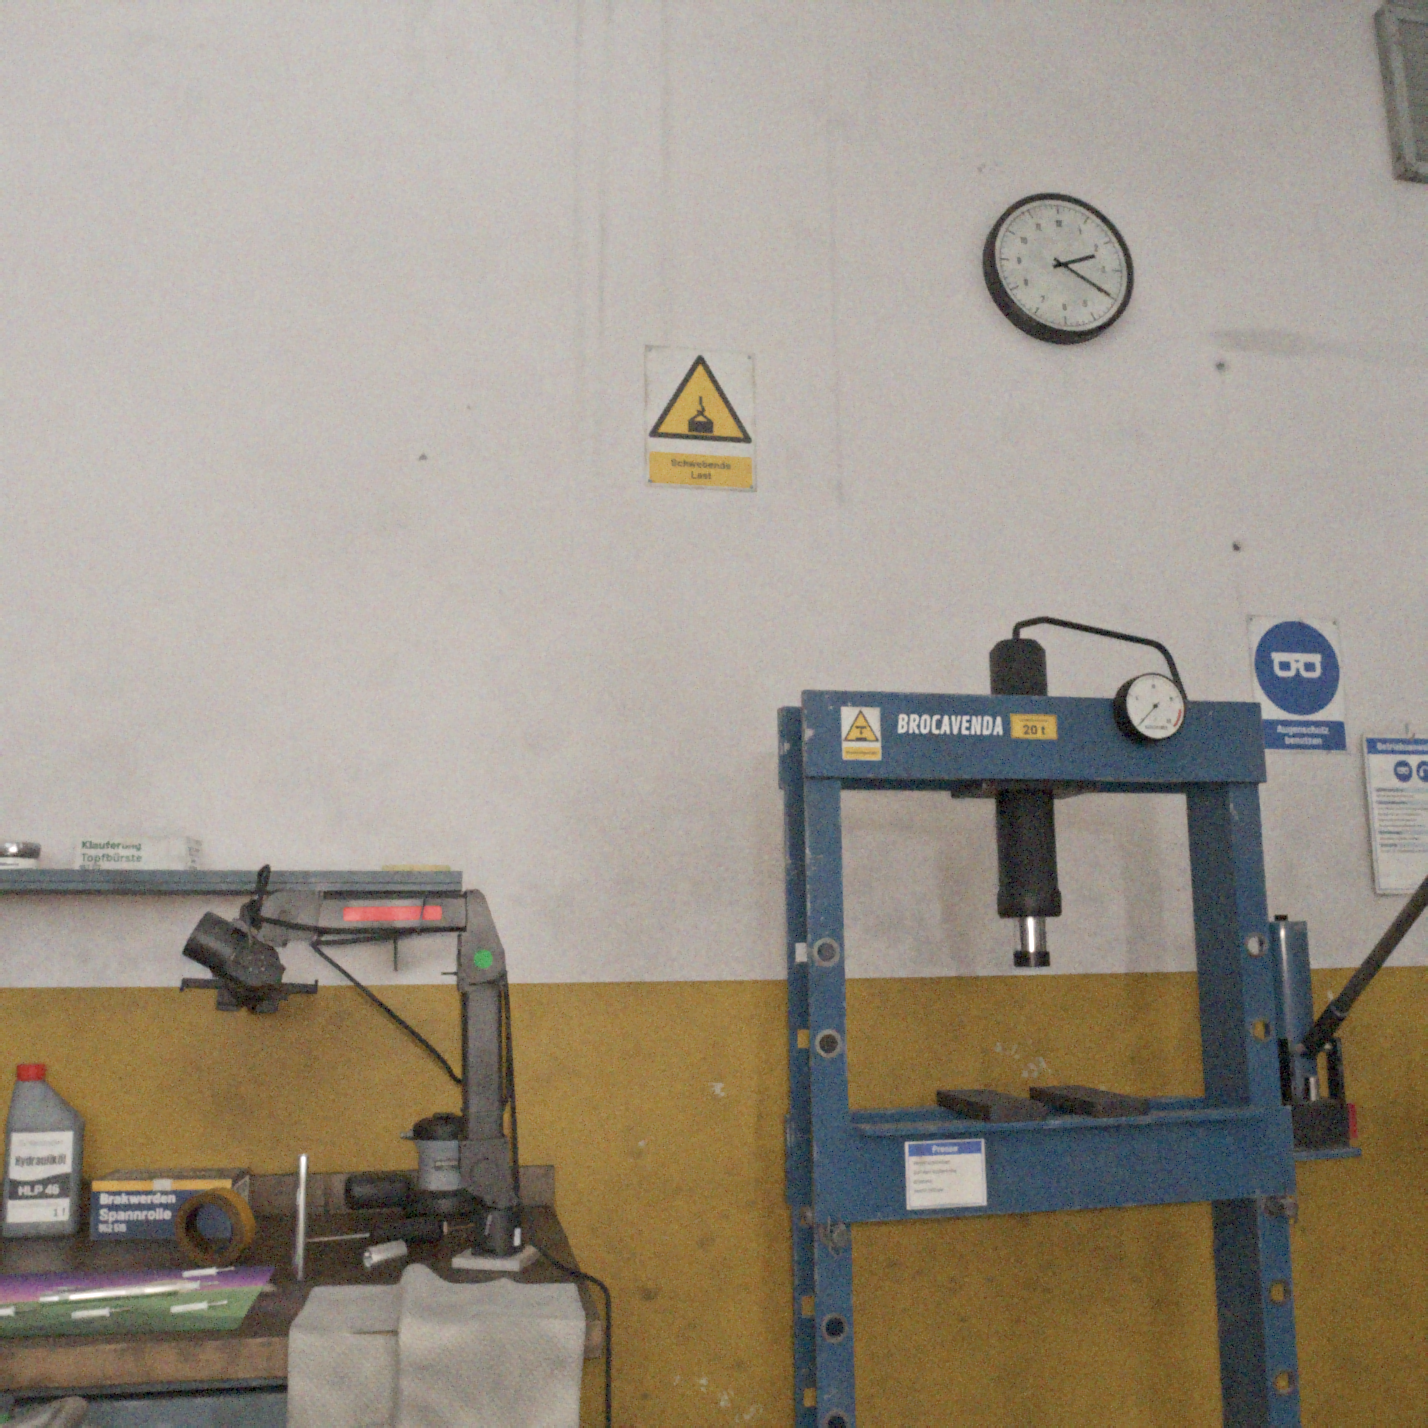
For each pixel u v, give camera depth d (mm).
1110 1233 2292
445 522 2279
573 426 2352
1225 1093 1955
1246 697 2520
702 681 2319
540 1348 1405
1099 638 2481
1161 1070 2360
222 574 2191
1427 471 2691
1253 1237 1873
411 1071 2117
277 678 2180
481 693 2241
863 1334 2182
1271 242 2712
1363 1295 2363
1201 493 2577
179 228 2276
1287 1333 1845
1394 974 2482
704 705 2312
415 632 2237
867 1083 2255
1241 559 2569
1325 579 2599
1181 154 2706
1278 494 2611
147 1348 1339
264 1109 2065
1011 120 2639
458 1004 2149
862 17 2614
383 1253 1658
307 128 2351
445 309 2344
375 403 2290
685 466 2378
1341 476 2647
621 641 2303
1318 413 2662
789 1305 2168
